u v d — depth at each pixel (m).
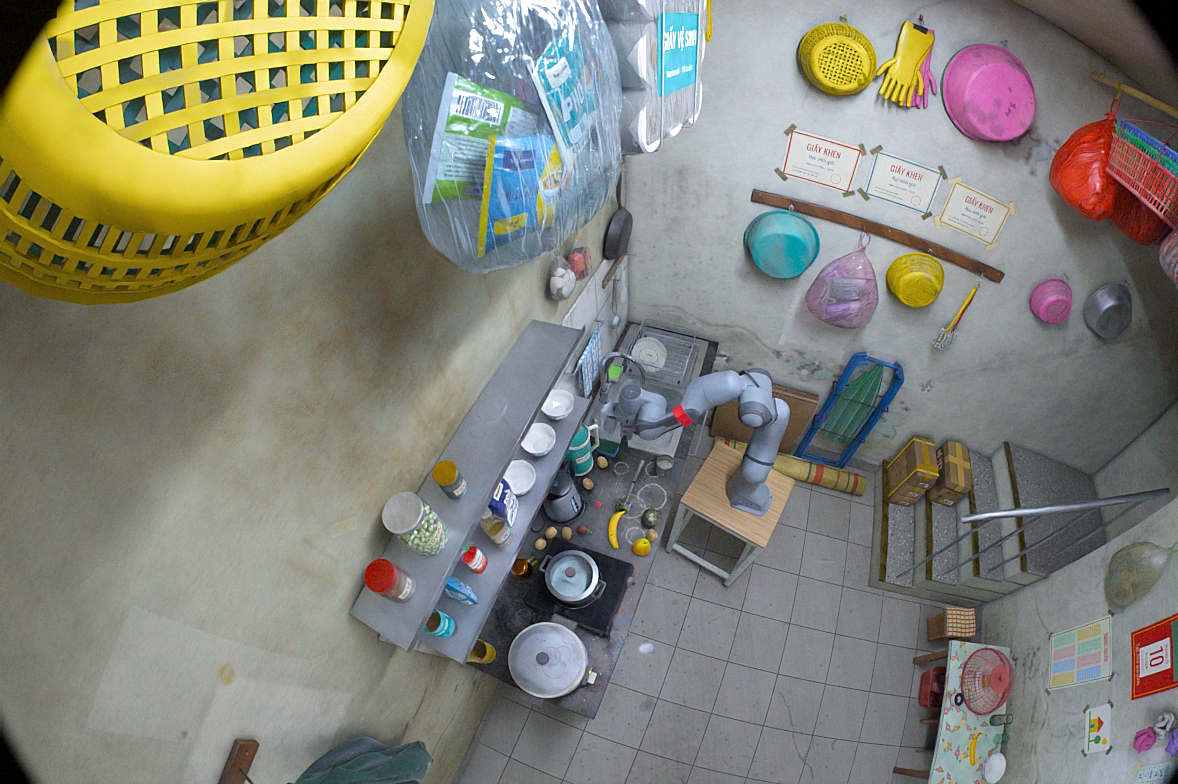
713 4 0.997
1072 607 1.093
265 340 0.480
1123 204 0.610
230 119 0.083
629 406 1.524
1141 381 1.044
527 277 1.184
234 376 0.443
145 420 0.321
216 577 0.447
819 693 1.828
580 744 1.782
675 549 2.295
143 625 0.314
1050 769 0.729
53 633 0.173
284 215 0.139
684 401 1.396
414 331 0.799
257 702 0.516
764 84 1.179
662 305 2.243
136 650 0.295
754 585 2.248
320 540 0.667
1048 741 0.841
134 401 0.302
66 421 0.215
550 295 1.367
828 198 1.431
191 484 0.399
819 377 2.190
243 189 0.101
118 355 0.271
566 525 1.701
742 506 1.778
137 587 0.312
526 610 1.503
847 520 2.427
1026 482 1.687
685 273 2.023
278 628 0.576
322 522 0.666
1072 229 0.913
